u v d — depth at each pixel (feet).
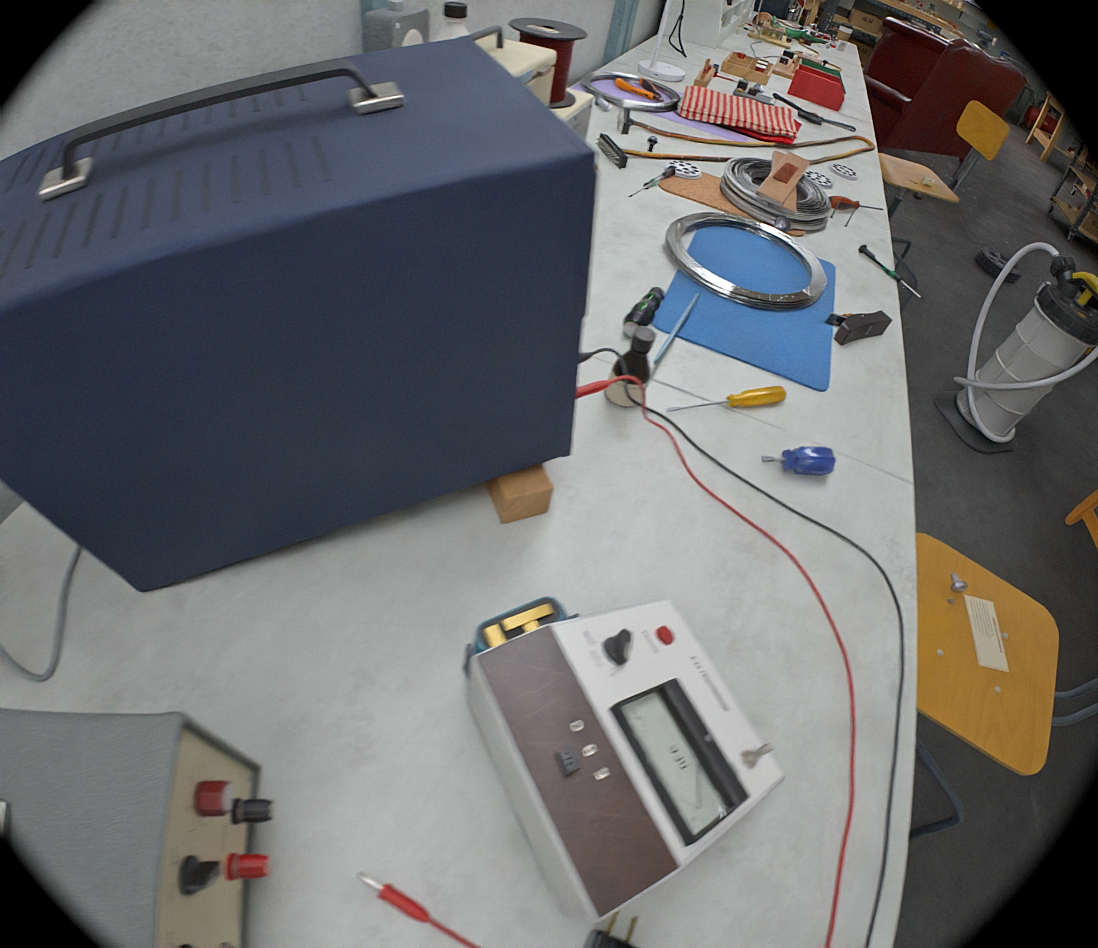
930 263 9.975
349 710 1.253
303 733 1.207
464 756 1.226
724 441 1.949
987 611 3.057
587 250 1.027
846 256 2.998
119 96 1.335
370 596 1.431
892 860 1.169
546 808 0.903
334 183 0.826
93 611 1.295
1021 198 14.381
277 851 1.055
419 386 1.135
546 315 1.114
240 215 0.781
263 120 0.986
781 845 1.178
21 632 1.227
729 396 2.034
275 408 1.038
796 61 5.518
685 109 4.035
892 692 1.439
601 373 2.087
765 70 5.428
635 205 2.990
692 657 1.290
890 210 7.736
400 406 1.159
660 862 0.869
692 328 2.318
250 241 0.780
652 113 4.028
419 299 0.973
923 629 2.941
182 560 1.273
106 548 1.142
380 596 1.435
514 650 1.066
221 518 1.215
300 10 1.765
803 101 5.046
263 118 0.992
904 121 11.453
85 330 0.773
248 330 0.891
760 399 2.050
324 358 0.994
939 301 9.057
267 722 1.210
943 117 11.595
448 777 1.195
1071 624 5.212
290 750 1.181
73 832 0.646
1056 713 4.553
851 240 3.145
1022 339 5.941
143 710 1.178
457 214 0.875
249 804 0.975
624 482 1.775
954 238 11.048
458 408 1.230
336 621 1.379
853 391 2.232
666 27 5.961
